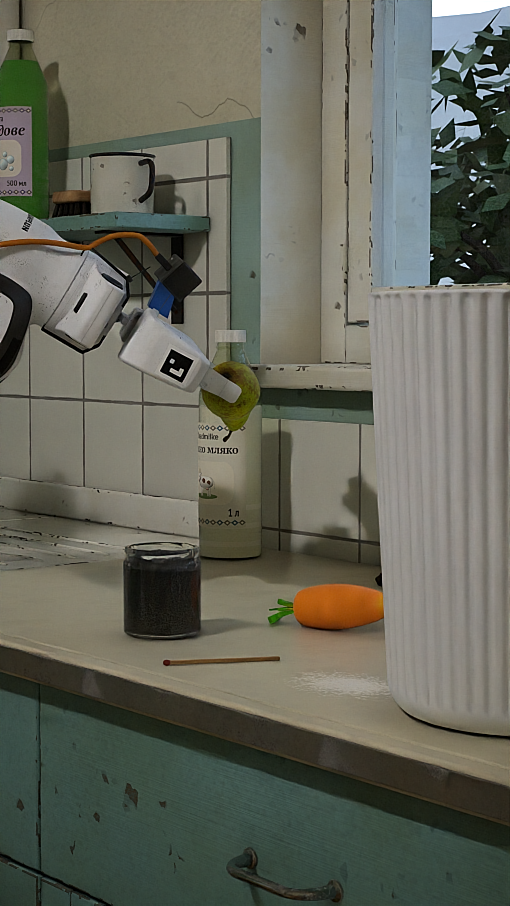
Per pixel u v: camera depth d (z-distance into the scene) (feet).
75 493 8.198
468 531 3.717
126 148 7.881
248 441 6.726
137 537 7.509
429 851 3.711
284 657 4.718
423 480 3.772
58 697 4.875
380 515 3.980
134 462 7.885
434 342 3.710
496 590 3.699
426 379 3.738
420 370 3.745
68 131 8.257
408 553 3.845
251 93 7.151
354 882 3.908
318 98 7.298
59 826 4.899
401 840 3.779
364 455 6.651
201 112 7.425
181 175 7.509
